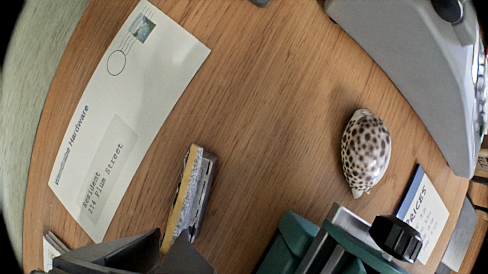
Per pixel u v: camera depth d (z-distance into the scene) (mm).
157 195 230
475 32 113
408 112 256
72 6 208
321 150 244
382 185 254
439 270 1003
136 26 220
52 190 214
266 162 239
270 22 235
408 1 130
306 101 241
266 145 239
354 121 224
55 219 215
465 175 225
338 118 245
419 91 206
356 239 143
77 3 214
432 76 170
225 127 234
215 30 230
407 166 258
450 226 277
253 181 238
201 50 228
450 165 249
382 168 209
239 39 233
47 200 214
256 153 238
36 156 210
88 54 216
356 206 251
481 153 752
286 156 241
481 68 174
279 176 241
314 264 151
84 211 220
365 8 176
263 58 236
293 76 239
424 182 255
